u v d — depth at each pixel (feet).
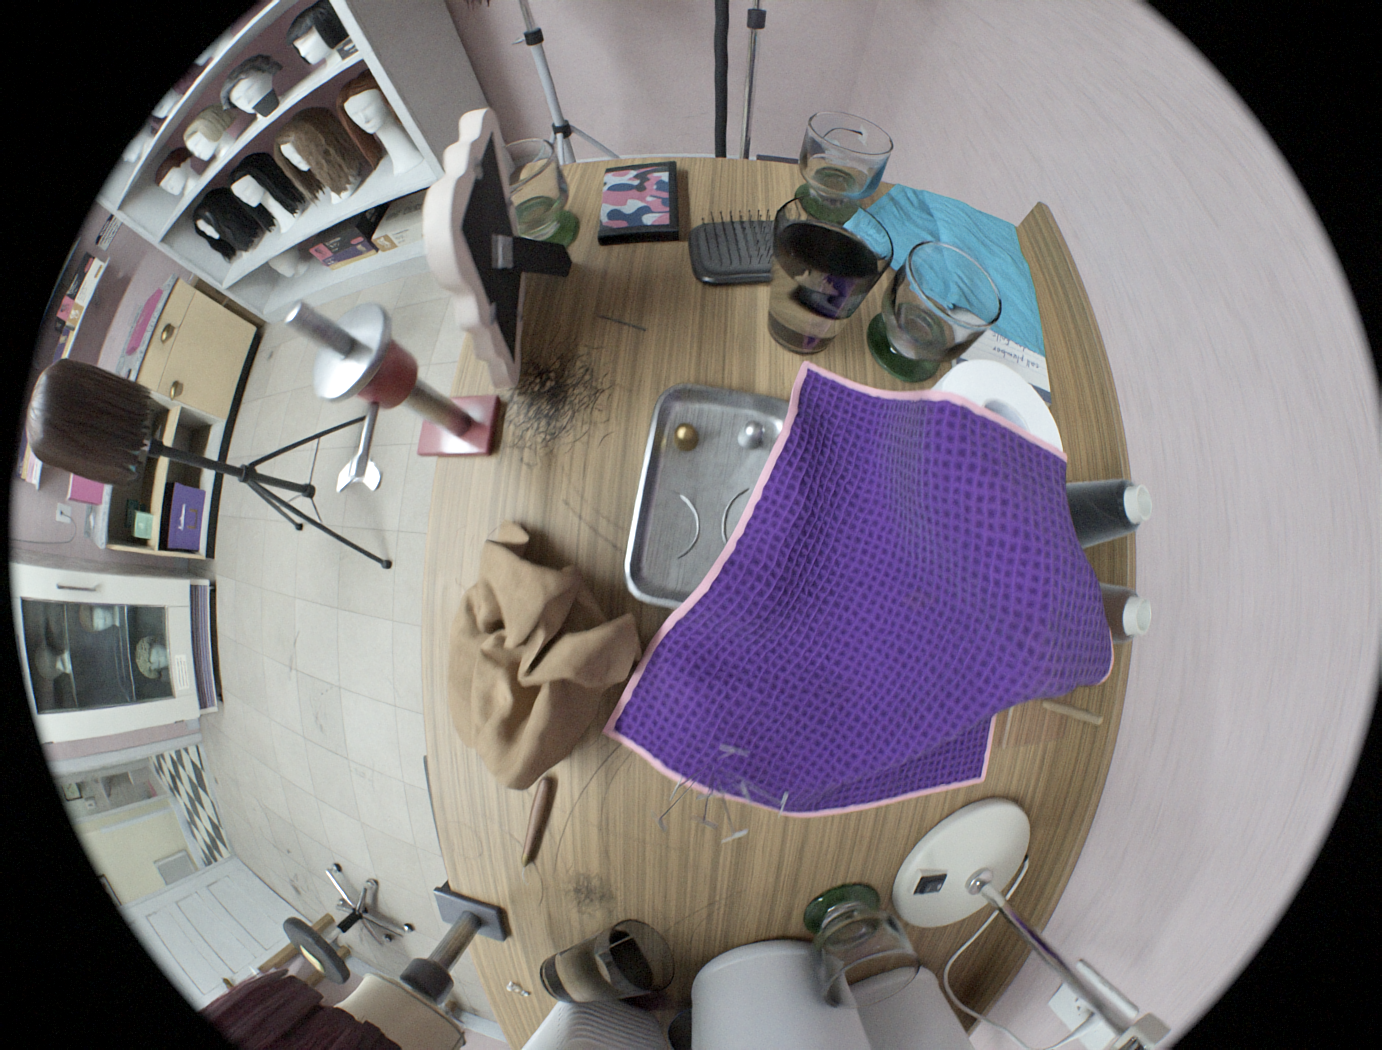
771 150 3.934
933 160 1.800
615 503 1.080
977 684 0.726
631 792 1.007
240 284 3.253
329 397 0.573
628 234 1.118
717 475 1.076
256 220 2.558
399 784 3.698
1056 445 0.736
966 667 0.765
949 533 0.792
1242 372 0.377
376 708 3.791
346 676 3.823
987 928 0.919
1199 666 0.552
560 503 1.081
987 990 0.751
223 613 3.876
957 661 0.792
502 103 2.912
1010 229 1.186
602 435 1.098
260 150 1.661
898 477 0.962
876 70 2.104
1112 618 0.699
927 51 1.287
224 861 2.871
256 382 4.255
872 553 1.035
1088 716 0.750
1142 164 0.433
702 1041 0.564
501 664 0.940
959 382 0.753
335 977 1.737
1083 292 0.954
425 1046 0.289
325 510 4.020
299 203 2.920
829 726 0.957
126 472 0.880
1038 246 1.106
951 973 0.894
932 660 0.856
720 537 1.061
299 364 4.249
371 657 3.850
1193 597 0.617
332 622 3.886
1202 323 0.482
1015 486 0.690
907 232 1.161
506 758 0.821
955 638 0.808
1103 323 0.921
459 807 0.995
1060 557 0.638
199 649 3.541
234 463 4.117
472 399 1.075
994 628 0.706
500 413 1.107
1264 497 0.360
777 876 0.976
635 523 1.016
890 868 0.971
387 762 3.724
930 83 1.457
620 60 2.560
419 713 3.795
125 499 2.228
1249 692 0.344
